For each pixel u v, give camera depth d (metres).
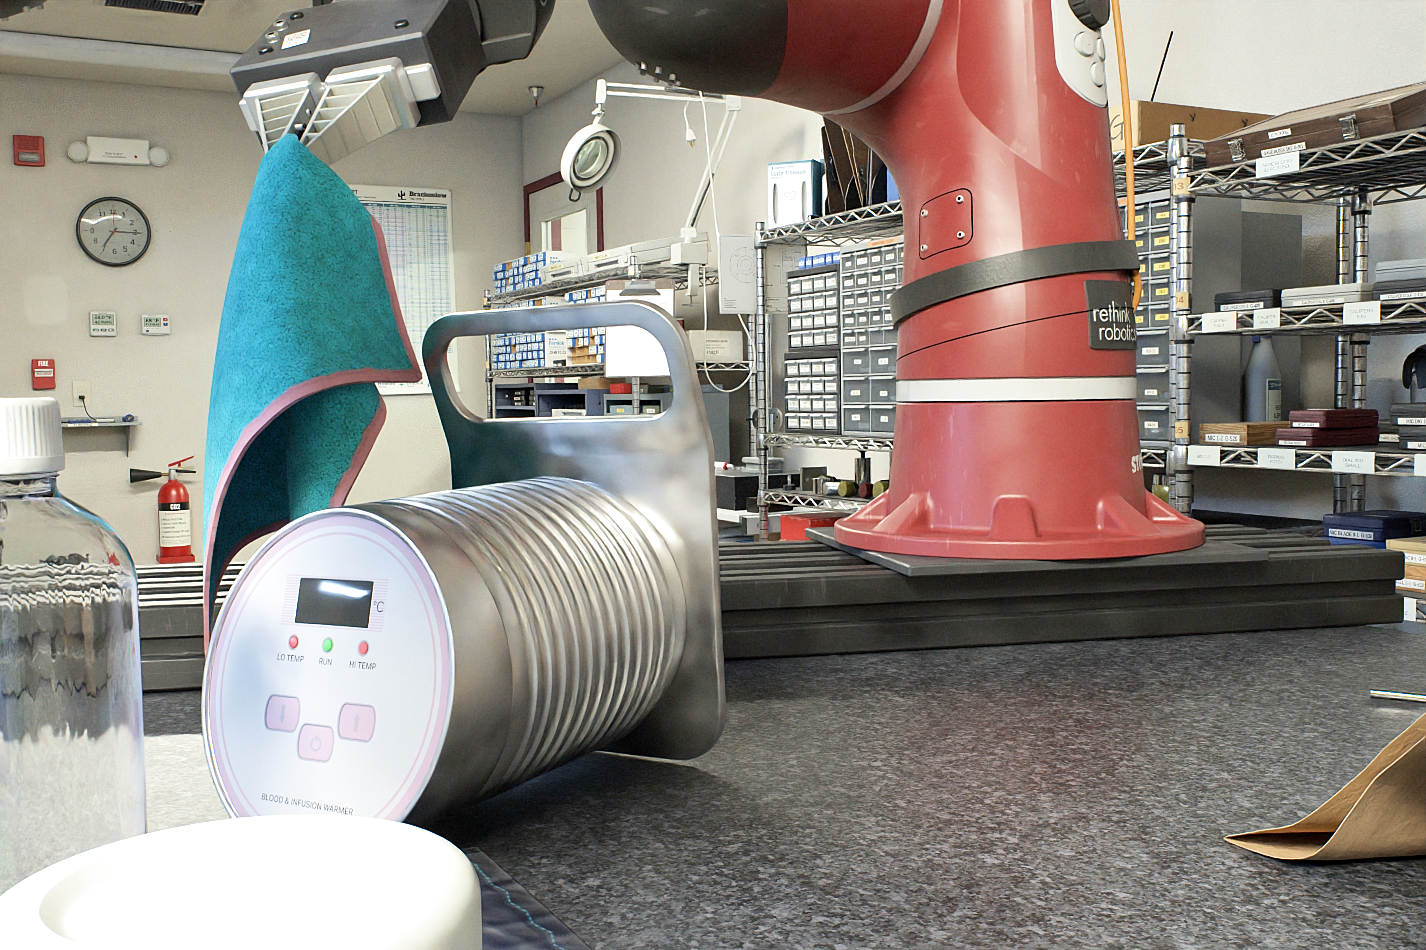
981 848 0.402
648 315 0.466
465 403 7.029
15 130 6.027
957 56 0.765
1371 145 1.917
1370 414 2.105
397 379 0.510
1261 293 2.146
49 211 6.103
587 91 6.313
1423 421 1.933
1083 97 0.746
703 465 0.480
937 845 0.405
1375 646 0.699
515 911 0.356
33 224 6.076
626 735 0.506
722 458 4.574
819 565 0.758
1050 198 0.738
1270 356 2.574
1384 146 1.980
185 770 0.499
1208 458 2.197
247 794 0.409
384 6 0.588
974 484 0.737
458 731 0.379
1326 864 0.384
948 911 0.354
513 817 0.438
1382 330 2.246
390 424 6.855
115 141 6.161
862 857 0.396
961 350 0.741
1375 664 0.655
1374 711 0.562
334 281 0.500
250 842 0.151
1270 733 0.529
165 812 0.449
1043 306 0.729
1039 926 0.343
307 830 0.153
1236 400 2.550
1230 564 0.738
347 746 0.392
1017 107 0.744
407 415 6.892
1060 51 0.741
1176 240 2.402
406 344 0.524
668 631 0.471
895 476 0.789
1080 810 0.437
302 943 0.119
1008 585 0.712
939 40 0.764
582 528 0.455
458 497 0.442
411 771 0.379
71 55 5.429
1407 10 2.669
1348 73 2.790
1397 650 0.688
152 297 6.317
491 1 0.631
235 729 0.416
